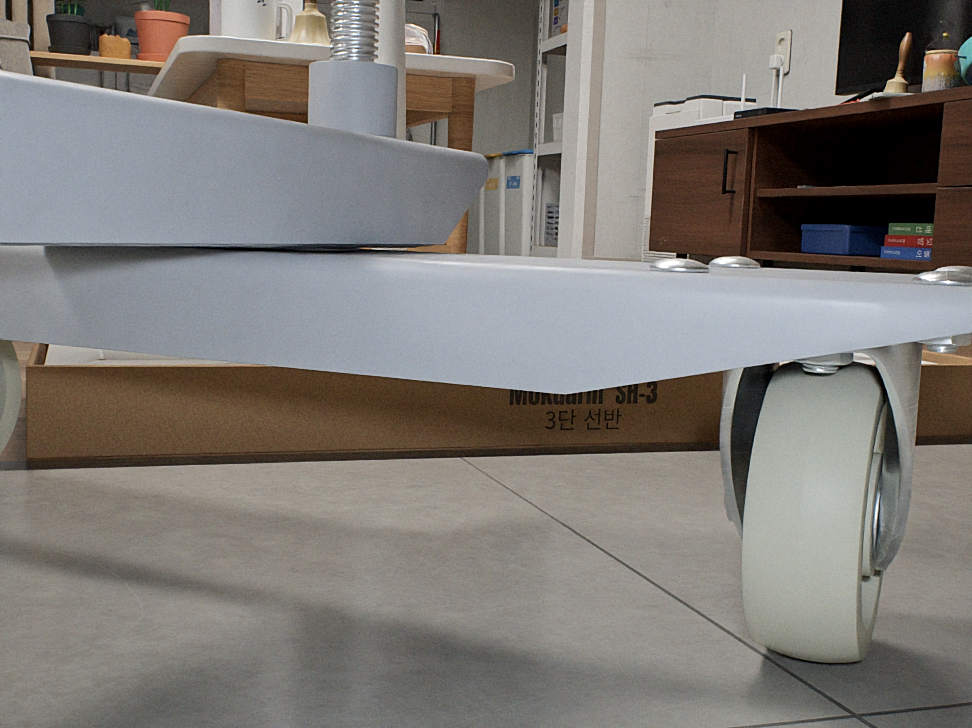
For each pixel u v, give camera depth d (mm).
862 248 2708
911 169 2904
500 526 651
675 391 931
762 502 418
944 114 2229
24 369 1215
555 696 418
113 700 401
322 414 843
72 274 484
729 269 445
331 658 446
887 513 435
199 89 2049
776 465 418
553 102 5177
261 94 1696
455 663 446
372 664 442
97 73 4400
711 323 376
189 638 462
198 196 387
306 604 507
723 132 2989
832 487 409
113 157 350
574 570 573
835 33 3246
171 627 473
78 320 485
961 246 2185
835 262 2579
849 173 2974
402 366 424
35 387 779
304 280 438
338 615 495
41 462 773
